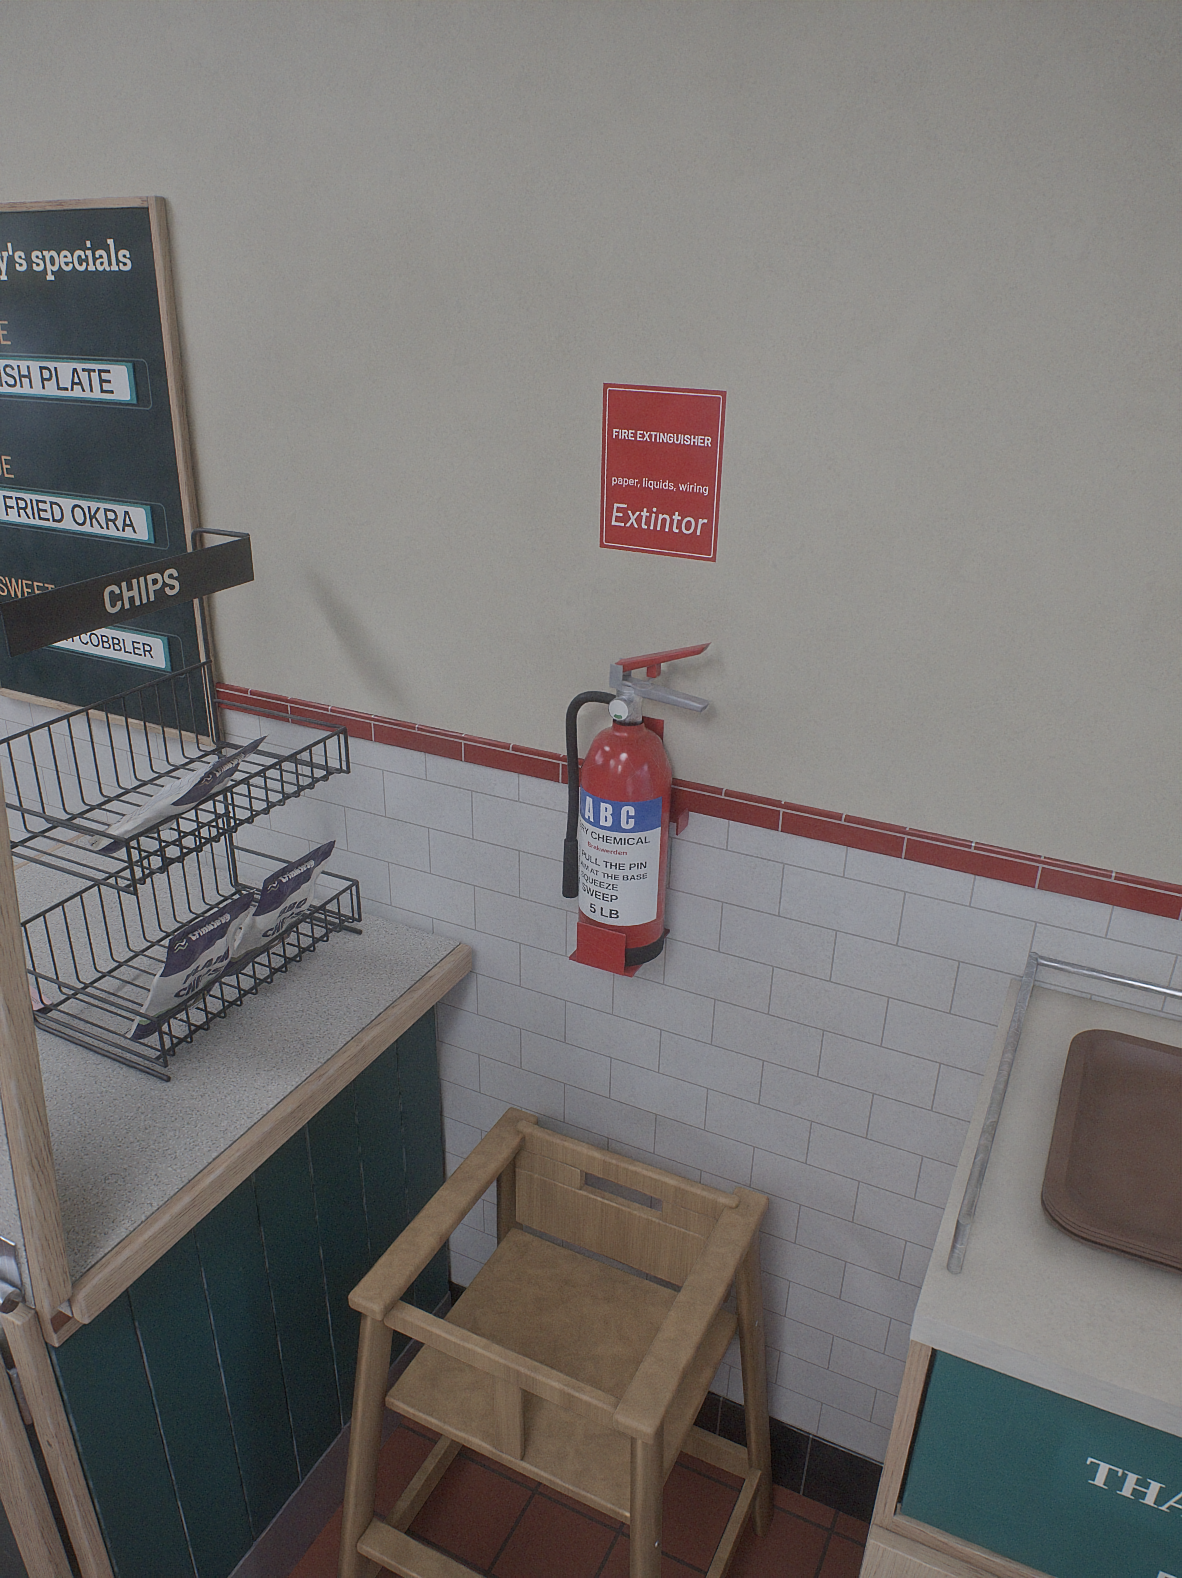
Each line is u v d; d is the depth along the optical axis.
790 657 1.321
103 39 1.422
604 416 1.312
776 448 1.240
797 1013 1.498
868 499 1.216
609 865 1.394
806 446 1.224
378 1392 1.388
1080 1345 0.871
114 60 1.426
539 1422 1.378
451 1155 1.914
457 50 1.230
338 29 1.281
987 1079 1.170
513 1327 1.506
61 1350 1.176
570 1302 1.546
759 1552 1.749
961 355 1.123
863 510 1.223
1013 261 1.072
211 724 1.659
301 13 1.293
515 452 1.381
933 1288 0.922
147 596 1.377
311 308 1.433
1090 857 1.250
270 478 1.560
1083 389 1.086
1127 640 1.152
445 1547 1.746
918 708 1.276
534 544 1.416
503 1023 1.744
